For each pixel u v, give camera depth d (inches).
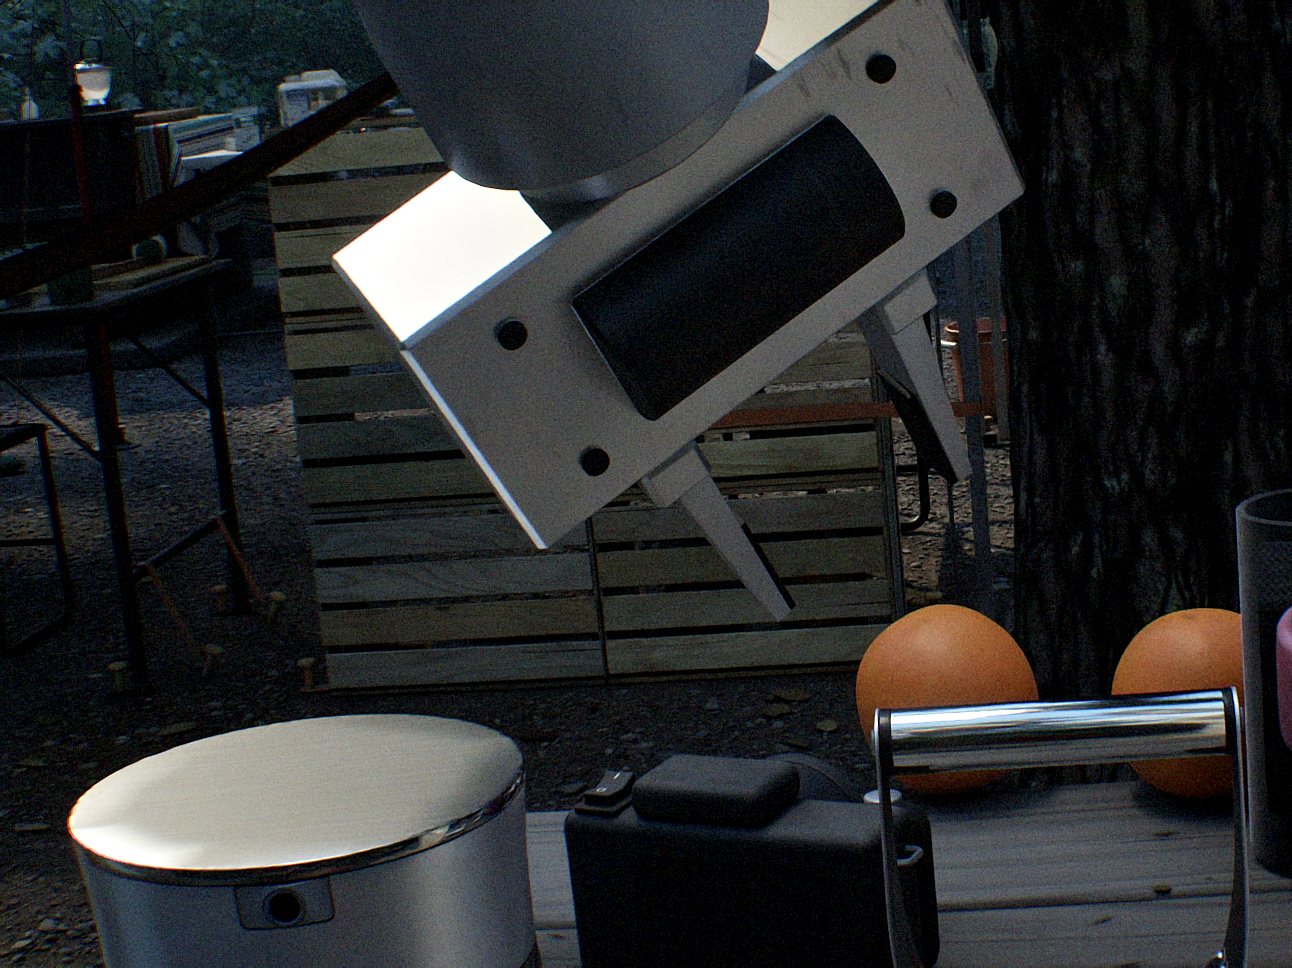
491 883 18.01
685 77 16.92
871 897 28.34
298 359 149.78
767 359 19.39
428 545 151.59
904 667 36.23
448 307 17.50
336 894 16.94
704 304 18.06
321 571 152.27
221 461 177.32
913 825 29.52
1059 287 114.46
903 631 36.78
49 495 179.02
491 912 18.02
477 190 18.48
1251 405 113.99
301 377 152.01
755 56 18.41
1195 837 34.60
